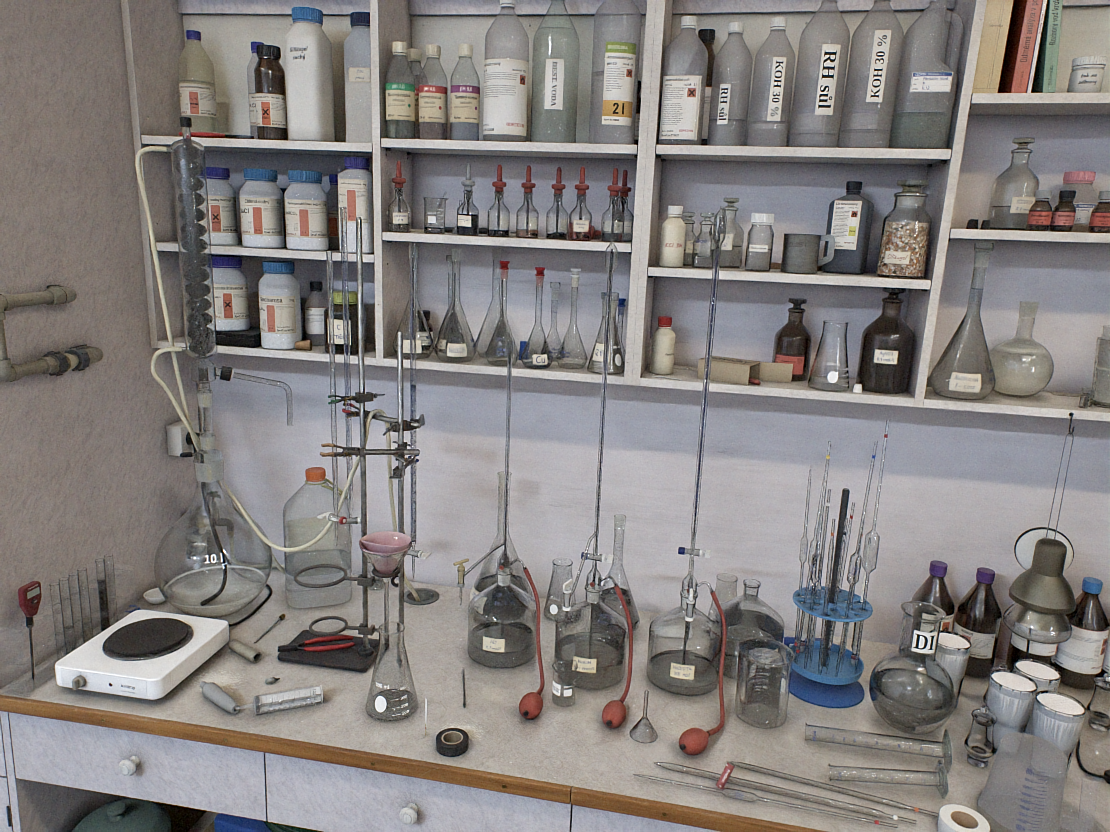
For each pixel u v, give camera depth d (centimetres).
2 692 175.4
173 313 216.5
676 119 175.5
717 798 150.9
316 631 187.9
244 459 237.1
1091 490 193.9
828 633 184.7
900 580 207.3
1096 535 195.9
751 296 199.1
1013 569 201.3
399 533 170.3
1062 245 183.8
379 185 190.7
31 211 173.4
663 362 192.3
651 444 212.2
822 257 194.0
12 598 177.1
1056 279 185.5
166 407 219.8
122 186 197.9
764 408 204.5
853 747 167.1
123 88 195.9
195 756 169.4
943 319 191.9
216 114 208.1
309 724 167.5
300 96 192.3
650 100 175.0
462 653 195.7
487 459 222.2
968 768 162.6
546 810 155.7
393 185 197.8
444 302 214.8
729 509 212.0
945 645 178.6
